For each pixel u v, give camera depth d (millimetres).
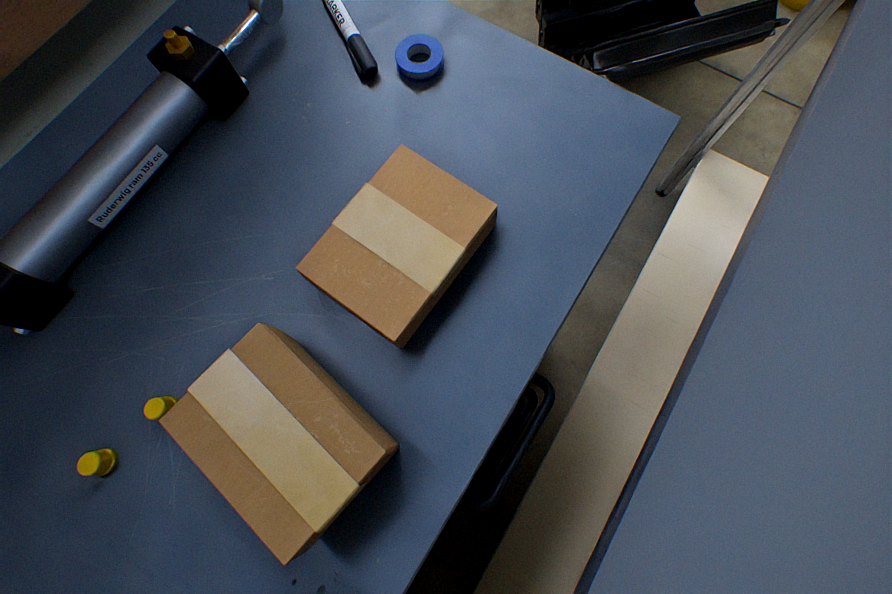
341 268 380
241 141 461
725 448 255
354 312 370
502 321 407
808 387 218
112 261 426
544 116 466
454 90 476
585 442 993
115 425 385
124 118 407
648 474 328
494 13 1614
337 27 500
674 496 278
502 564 929
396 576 352
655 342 1053
